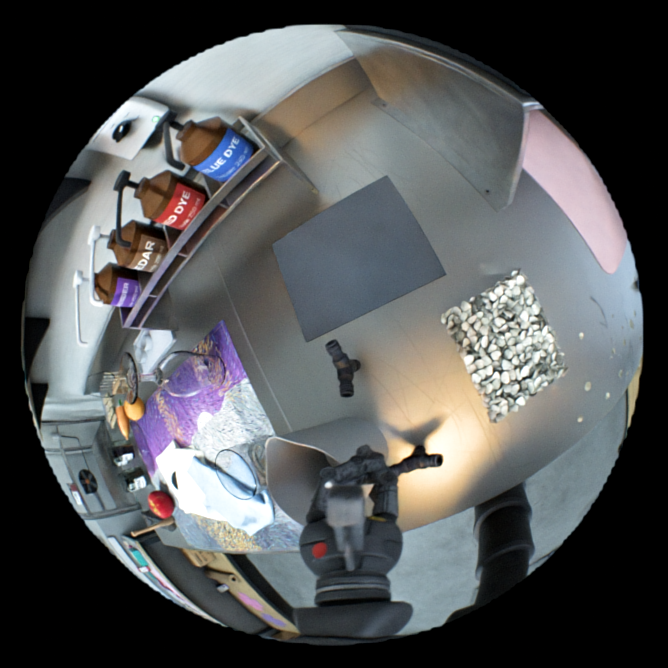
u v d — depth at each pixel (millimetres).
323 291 380
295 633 1194
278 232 422
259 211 442
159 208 280
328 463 369
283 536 410
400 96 281
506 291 267
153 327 467
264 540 430
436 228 320
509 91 98
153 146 291
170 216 304
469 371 280
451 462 304
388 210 343
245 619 1240
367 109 359
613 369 204
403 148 336
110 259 430
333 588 83
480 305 291
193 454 497
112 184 294
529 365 254
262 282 431
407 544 1151
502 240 283
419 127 320
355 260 361
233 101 299
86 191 246
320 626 57
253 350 436
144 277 387
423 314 327
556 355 241
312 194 398
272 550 422
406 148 334
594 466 723
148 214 283
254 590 1318
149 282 358
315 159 398
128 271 373
